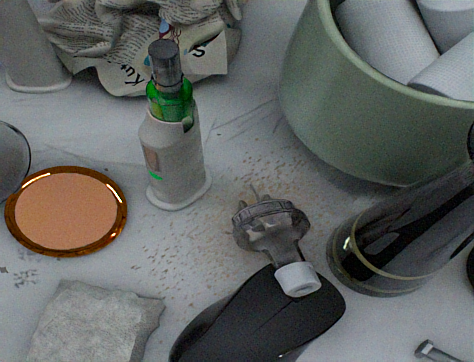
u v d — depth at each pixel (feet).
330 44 1.169
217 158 1.645
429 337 1.532
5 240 1.576
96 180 1.602
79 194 1.592
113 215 1.579
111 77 1.636
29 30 1.411
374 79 1.140
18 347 1.505
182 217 1.601
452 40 1.402
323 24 1.166
